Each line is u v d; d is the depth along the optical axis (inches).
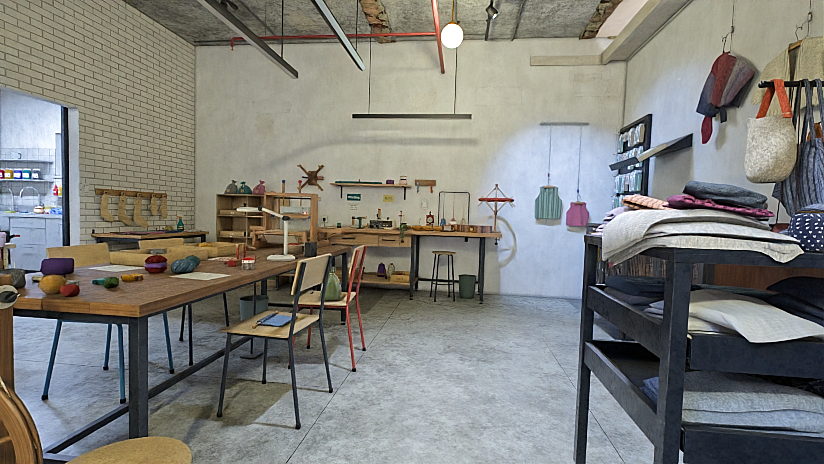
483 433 73.27
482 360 110.41
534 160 198.95
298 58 211.96
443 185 205.31
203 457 63.60
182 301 55.90
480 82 200.52
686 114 138.09
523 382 96.54
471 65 200.69
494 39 198.67
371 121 208.53
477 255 204.78
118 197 174.22
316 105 211.91
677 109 144.08
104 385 87.76
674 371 36.49
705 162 126.20
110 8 166.95
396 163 207.89
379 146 208.62
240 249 108.38
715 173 120.99
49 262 65.46
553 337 133.93
